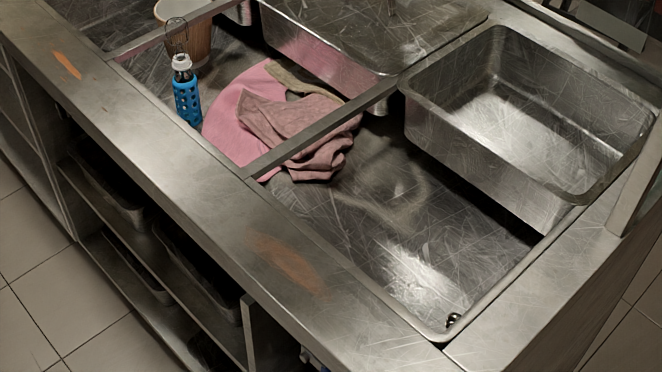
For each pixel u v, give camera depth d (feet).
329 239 3.183
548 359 3.062
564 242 2.558
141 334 5.629
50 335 5.601
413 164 3.501
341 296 2.397
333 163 3.379
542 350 2.665
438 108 3.030
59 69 3.219
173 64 3.386
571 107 3.408
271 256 2.507
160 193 2.738
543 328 2.315
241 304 3.191
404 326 2.320
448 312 2.930
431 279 3.041
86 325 5.674
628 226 2.548
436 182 3.422
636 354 5.513
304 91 3.764
